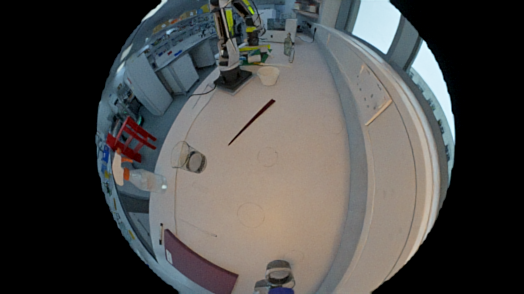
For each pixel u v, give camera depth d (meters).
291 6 1.679
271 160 0.303
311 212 0.241
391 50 0.154
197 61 1.971
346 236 0.184
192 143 0.317
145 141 0.929
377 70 0.129
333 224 0.221
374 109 0.150
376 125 0.153
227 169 0.287
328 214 0.236
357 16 0.310
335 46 0.337
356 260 0.069
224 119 0.361
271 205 0.250
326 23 0.677
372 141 0.162
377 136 0.149
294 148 0.320
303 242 0.202
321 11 0.575
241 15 0.248
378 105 0.134
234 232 0.211
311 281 0.119
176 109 1.571
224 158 0.301
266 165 0.297
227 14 0.166
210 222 0.215
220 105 0.391
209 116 0.367
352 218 0.202
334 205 0.247
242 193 0.261
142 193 0.542
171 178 0.256
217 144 0.319
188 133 0.334
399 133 0.093
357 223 0.174
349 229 0.190
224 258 0.163
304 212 0.242
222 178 0.275
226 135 0.333
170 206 0.211
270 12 1.104
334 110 0.394
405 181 0.066
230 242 0.194
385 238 0.051
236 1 0.147
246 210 0.242
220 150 0.311
